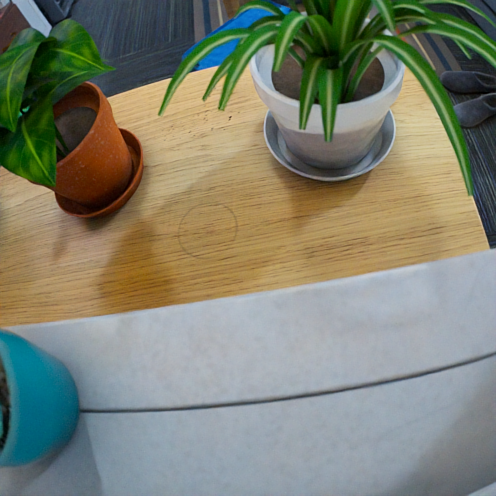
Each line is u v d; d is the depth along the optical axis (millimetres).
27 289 432
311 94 223
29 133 254
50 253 442
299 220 390
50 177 258
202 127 458
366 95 308
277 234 390
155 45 1654
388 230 368
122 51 1696
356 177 394
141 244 418
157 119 479
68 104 396
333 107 207
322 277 366
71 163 339
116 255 420
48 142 251
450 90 1241
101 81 1641
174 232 415
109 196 428
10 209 486
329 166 389
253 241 393
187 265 398
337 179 373
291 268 375
